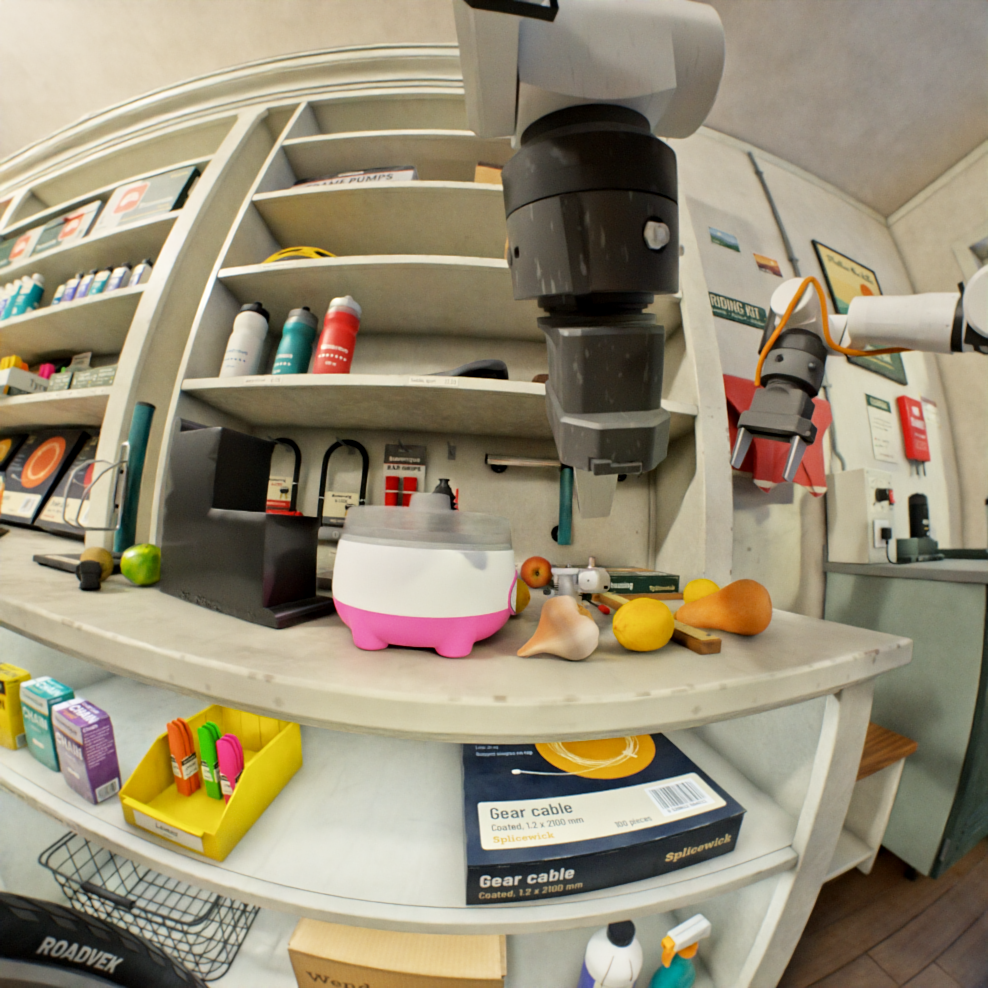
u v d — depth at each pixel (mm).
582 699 207
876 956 235
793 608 850
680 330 709
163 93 518
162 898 316
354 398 603
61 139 490
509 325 790
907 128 686
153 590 323
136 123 557
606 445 143
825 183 1123
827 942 305
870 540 721
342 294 661
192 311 655
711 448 573
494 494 809
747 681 216
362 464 794
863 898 362
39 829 232
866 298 285
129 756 300
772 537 868
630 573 624
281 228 677
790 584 858
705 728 520
